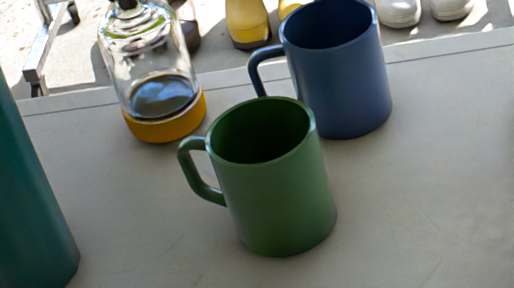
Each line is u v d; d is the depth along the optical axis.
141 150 0.897
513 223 0.768
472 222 0.775
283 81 0.960
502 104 0.890
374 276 0.740
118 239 0.803
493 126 0.867
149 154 0.891
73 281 0.767
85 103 0.969
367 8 0.871
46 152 0.910
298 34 0.887
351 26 0.900
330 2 0.889
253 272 0.757
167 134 0.891
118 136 0.919
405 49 0.978
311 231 0.760
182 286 0.752
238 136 0.784
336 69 0.832
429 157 0.844
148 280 0.761
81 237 0.809
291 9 2.332
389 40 2.314
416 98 0.913
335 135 0.871
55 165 0.893
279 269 0.757
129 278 0.764
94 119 0.945
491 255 0.743
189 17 2.400
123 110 0.904
